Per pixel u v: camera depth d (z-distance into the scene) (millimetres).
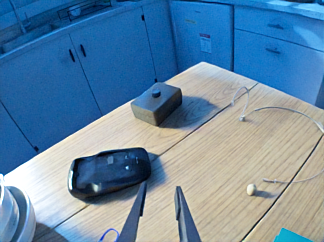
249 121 336
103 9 1514
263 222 213
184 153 309
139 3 1469
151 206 254
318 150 267
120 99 1789
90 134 377
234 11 1211
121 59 1624
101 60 1525
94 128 388
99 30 1410
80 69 1455
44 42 1200
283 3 958
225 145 307
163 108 353
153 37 1710
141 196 144
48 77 1335
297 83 1122
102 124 393
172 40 1843
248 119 339
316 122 296
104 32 1439
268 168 264
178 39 1758
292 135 297
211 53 1543
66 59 1360
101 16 1349
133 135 357
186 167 290
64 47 1315
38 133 1456
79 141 367
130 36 1579
